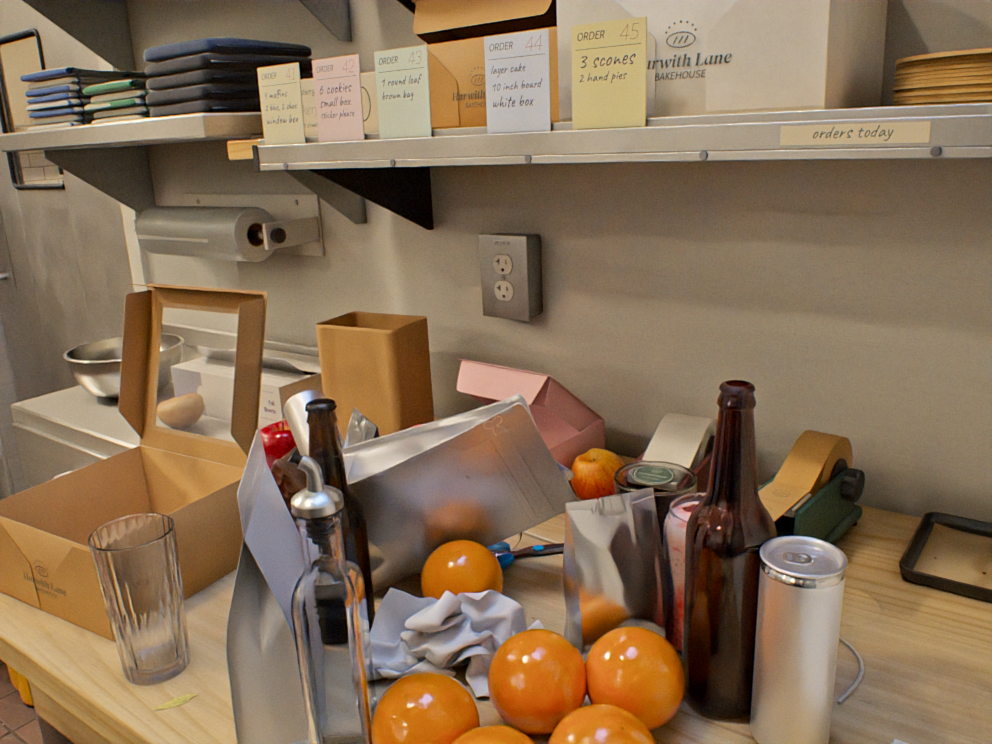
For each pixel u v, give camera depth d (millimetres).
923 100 664
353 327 1150
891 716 636
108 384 1502
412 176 1252
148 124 1193
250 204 1555
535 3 881
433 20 975
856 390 983
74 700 724
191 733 655
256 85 1213
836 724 631
